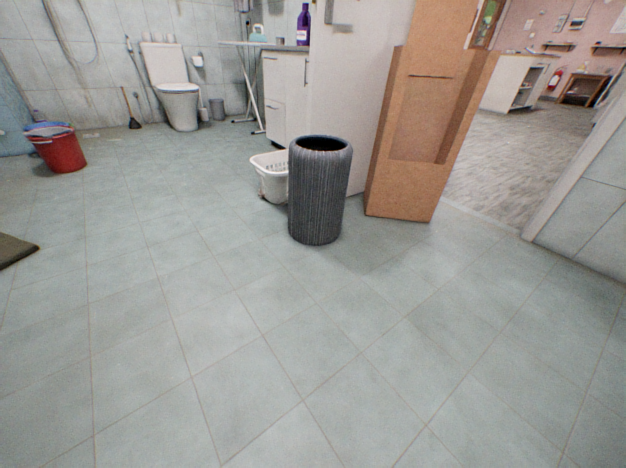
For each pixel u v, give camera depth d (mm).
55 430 658
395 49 1221
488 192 1910
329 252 1275
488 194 1883
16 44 2224
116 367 790
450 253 1307
